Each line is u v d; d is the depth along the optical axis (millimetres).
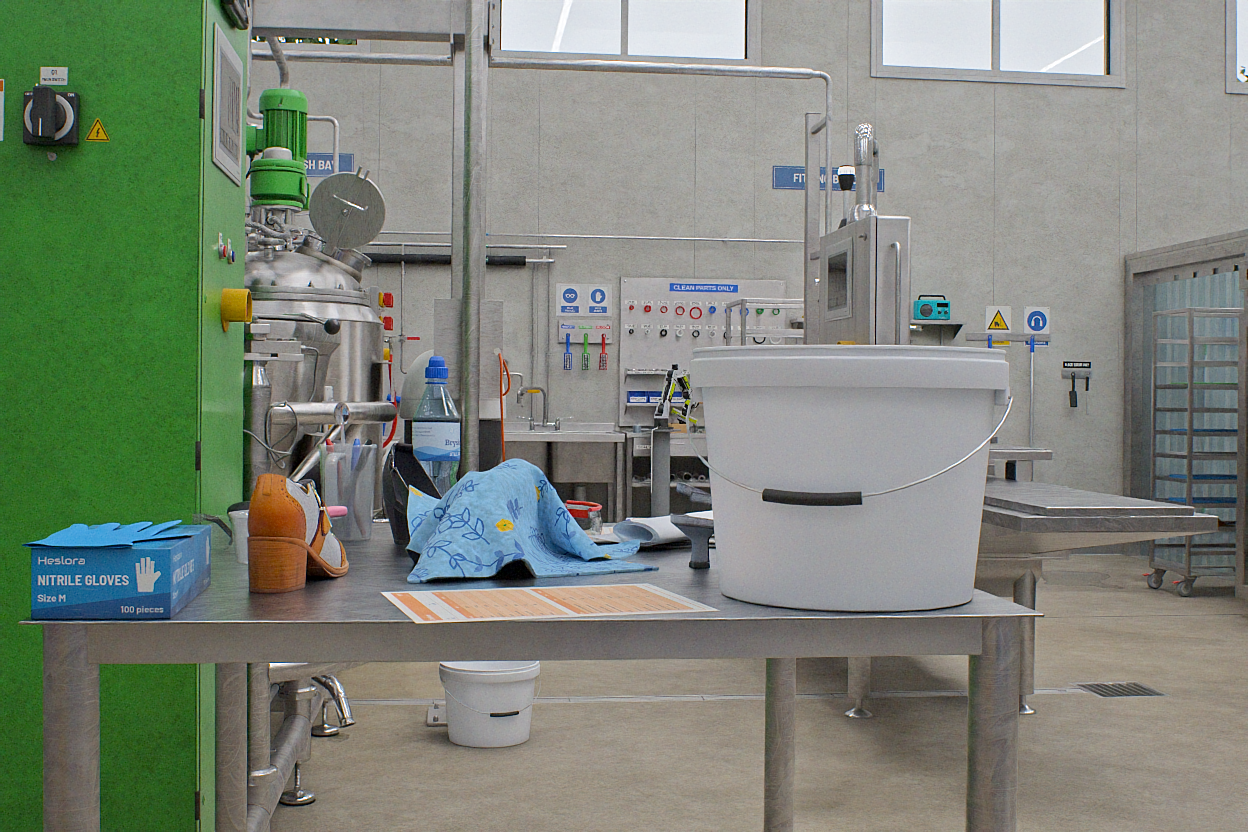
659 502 9405
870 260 4216
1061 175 10520
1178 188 10629
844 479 1361
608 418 10137
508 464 1775
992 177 10458
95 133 2390
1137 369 10452
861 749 4596
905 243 4227
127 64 2395
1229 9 10658
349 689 5461
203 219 2435
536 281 10071
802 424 1368
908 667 6024
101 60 2390
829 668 5992
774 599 1403
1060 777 4256
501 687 4564
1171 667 6042
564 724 4918
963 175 10432
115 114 2394
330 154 9895
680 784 4161
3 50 2371
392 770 4281
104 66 2391
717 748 4598
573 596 1464
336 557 1600
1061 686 5631
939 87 10406
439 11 4802
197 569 1432
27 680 2382
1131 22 10579
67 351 2387
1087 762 4435
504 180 10040
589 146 10109
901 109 10374
